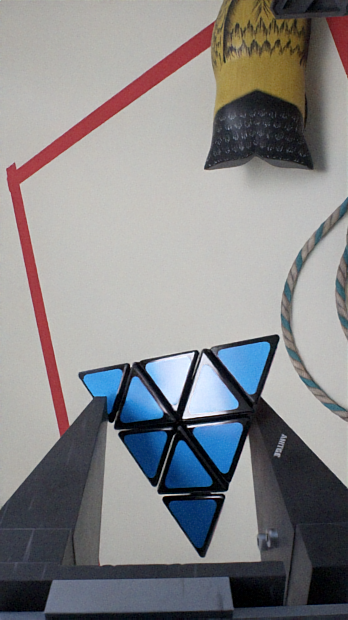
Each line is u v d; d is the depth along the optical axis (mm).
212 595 95
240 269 477
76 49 602
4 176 695
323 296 429
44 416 659
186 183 511
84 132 597
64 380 633
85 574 100
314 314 435
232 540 492
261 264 463
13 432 701
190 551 523
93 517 152
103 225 583
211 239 495
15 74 675
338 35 413
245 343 167
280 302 453
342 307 411
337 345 423
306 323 439
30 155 660
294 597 121
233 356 169
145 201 544
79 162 604
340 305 412
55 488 136
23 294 677
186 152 510
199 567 102
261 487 163
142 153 544
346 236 400
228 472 168
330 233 424
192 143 505
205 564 103
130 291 561
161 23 523
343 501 131
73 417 625
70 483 138
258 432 168
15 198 681
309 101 430
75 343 618
